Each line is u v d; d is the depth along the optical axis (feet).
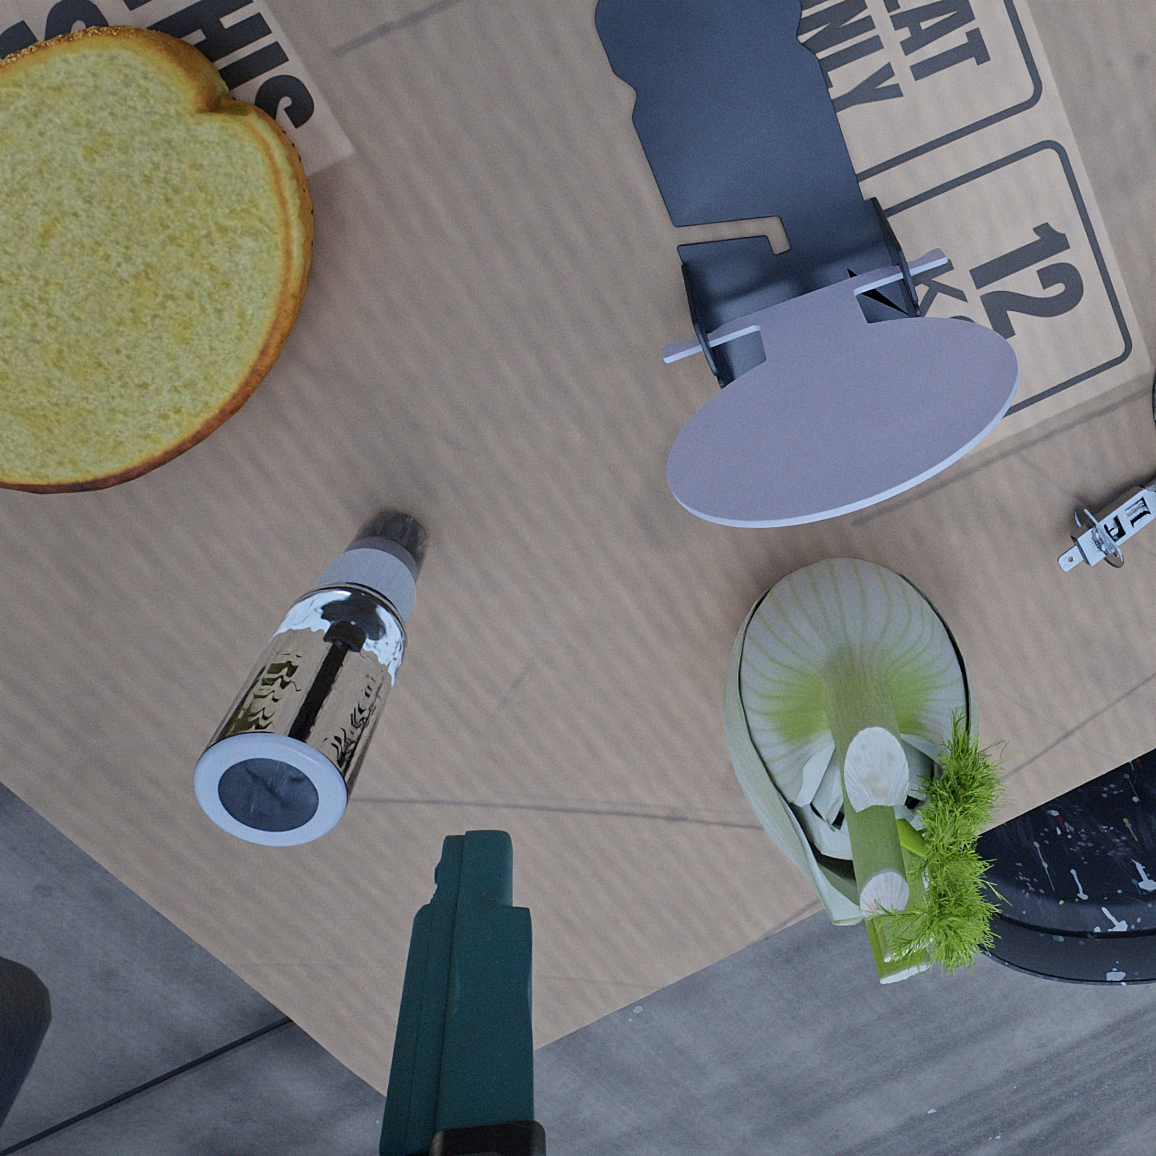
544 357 0.947
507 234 0.892
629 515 1.037
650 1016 5.240
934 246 1.015
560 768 1.133
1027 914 3.070
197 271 0.751
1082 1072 6.500
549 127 0.866
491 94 0.840
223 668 0.968
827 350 0.841
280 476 0.914
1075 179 1.027
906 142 0.965
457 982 0.439
